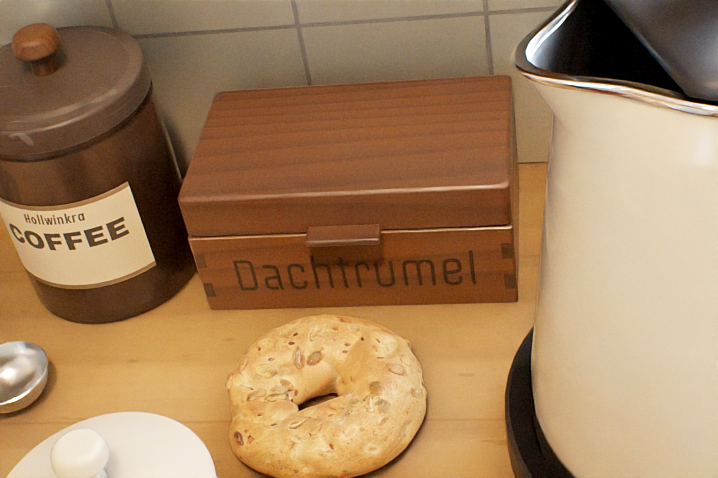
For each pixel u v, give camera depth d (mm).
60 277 588
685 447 402
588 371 416
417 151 560
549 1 592
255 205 554
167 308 612
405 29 612
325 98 607
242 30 623
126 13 624
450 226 550
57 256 578
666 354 384
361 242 546
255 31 623
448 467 507
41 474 439
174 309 610
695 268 359
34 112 533
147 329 602
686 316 371
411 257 566
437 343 565
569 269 402
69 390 576
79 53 568
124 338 599
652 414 402
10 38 643
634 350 392
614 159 358
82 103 536
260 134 590
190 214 562
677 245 358
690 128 334
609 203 368
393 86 606
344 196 545
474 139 561
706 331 371
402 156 559
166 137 589
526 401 507
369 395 504
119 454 439
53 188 549
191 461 441
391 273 574
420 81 606
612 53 435
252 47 630
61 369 588
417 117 582
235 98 619
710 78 326
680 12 349
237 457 528
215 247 575
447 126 572
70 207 556
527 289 585
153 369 579
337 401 514
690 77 328
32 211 560
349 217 553
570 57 403
